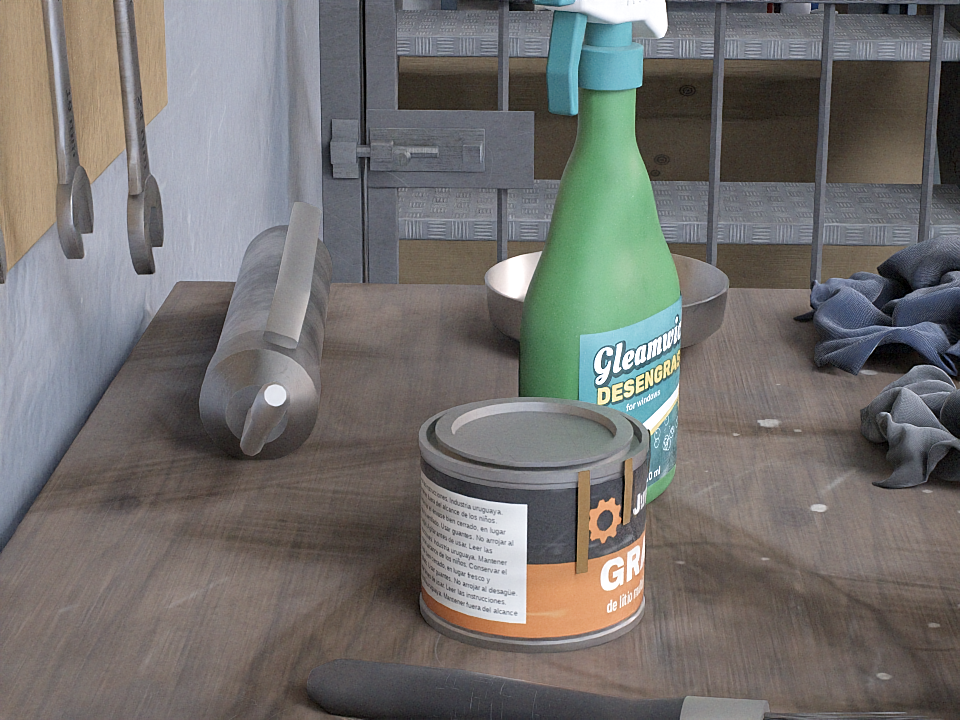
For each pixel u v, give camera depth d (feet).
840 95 10.879
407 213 9.121
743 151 10.985
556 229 3.269
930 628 2.999
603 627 2.942
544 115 10.964
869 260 11.136
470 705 2.661
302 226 4.198
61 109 3.075
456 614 2.947
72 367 4.035
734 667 2.877
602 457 2.891
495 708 2.654
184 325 4.409
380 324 4.422
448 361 4.181
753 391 4.010
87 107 3.833
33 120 3.438
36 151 3.461
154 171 4.833
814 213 7.126
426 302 4.582
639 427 3.019
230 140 5.957
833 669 2.873
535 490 2.846
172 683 2.824
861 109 10.897
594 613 2.926
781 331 4.386
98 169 3.933
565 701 2.640
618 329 3.256
